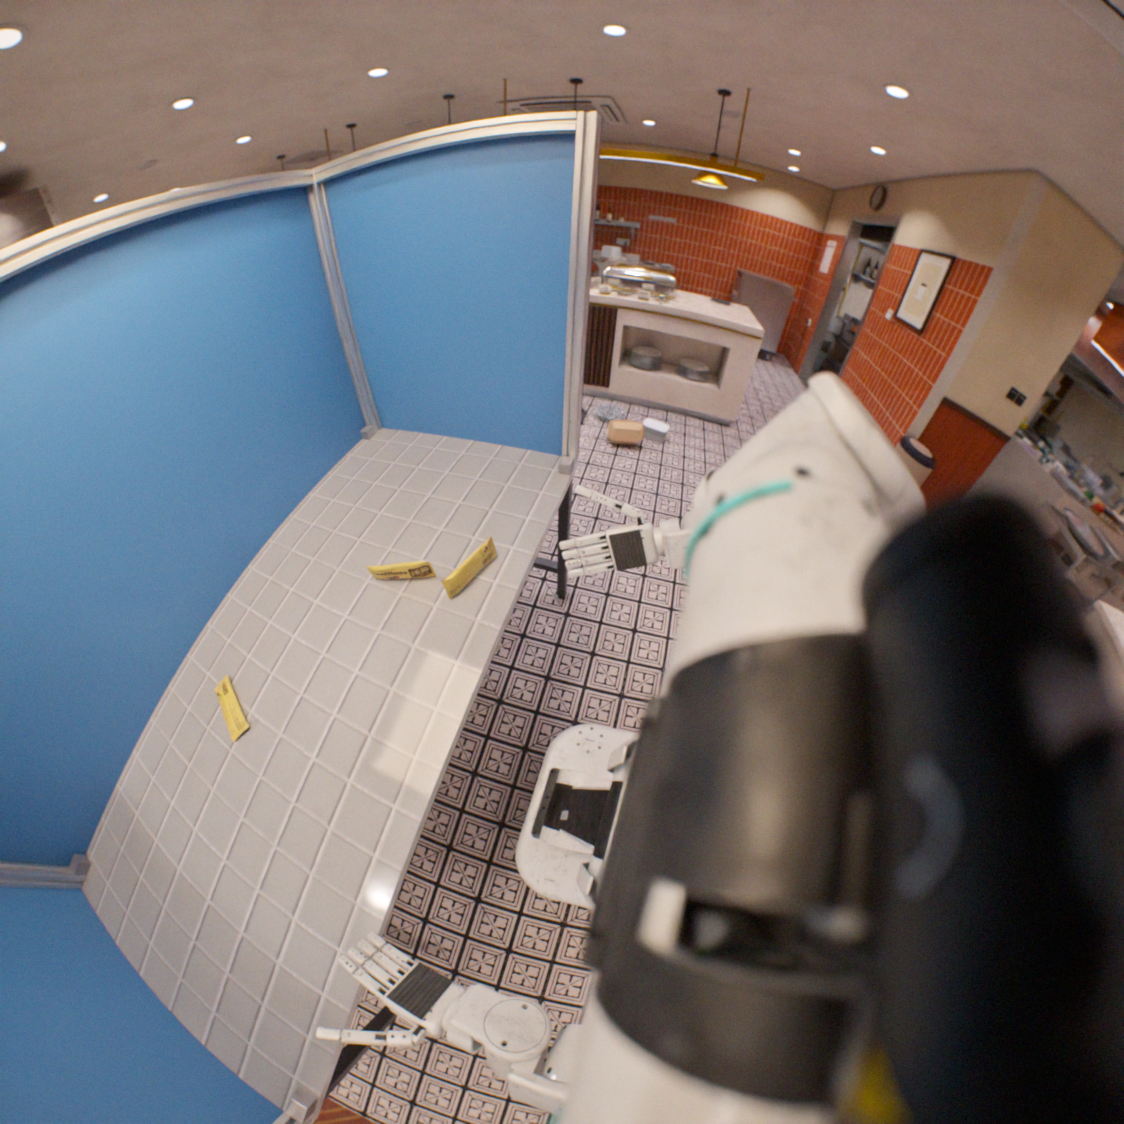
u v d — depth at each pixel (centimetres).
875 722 6.2
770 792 6.4
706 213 316.3
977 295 98.6
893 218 154.5
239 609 70.8
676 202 315.0
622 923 6.8
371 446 113.5
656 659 149.7
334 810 48.0
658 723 12.0
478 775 116.5
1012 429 135.6
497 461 108.8
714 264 367.2
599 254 392.1
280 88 61.0
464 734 125.7
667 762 9.5
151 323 34.0
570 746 92.5
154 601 50.3
